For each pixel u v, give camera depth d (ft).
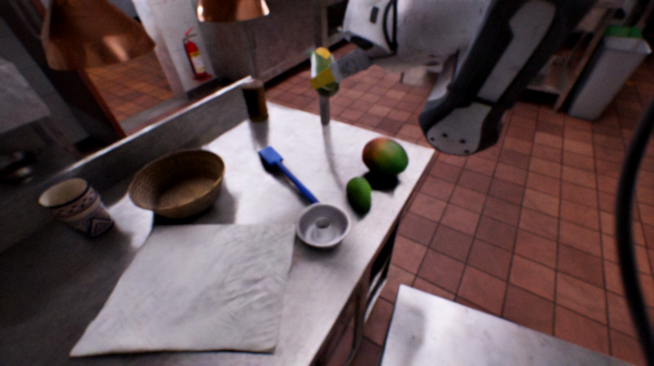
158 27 8.475
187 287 1.638
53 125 5.670
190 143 2.767
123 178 2.381
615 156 6.933
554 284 4.597
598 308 4.291
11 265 1.802
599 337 3.998
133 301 1.588
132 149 2.361
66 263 1.798
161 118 9.246
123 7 18.151
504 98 0.849
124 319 1.512
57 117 7.211
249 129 2.919
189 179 2.339
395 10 1.048
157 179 2.221
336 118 8.813
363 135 2.756
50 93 6.941
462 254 5.070
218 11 1.860
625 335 4.008
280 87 10.691
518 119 8.366
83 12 1.277
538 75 8.897
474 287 4.608
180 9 8.812
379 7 1.178
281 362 1.342
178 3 8.702
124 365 1.358
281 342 1.407
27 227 1.949
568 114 8.345
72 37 1.266
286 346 1.393
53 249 1.883
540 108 8.792
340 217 1.896
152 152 2.516
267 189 2.237
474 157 7.112
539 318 4.217
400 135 7.977
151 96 10.535
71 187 1.860
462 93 0.890
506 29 0.681
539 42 0.678
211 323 1.473
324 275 1.668
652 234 5.235
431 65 9.764
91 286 1.672
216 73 10.453
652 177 6.344
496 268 4.844
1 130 4.992
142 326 1.471
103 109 5.741
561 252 5.027
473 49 0.776
